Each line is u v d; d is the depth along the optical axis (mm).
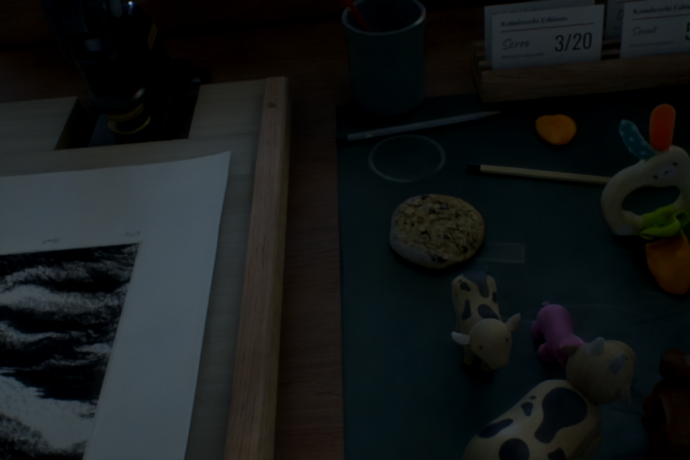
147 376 448
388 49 620
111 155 628
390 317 504
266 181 558
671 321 480
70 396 444
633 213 533
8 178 614
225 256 523
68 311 496
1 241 556
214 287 501
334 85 731
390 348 484
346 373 473
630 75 663
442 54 756
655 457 407
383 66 633
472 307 434
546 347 454
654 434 399
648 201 565
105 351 467
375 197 598
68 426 428
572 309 494
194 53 805
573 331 481
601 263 523
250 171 593
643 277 509
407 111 678
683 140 616
